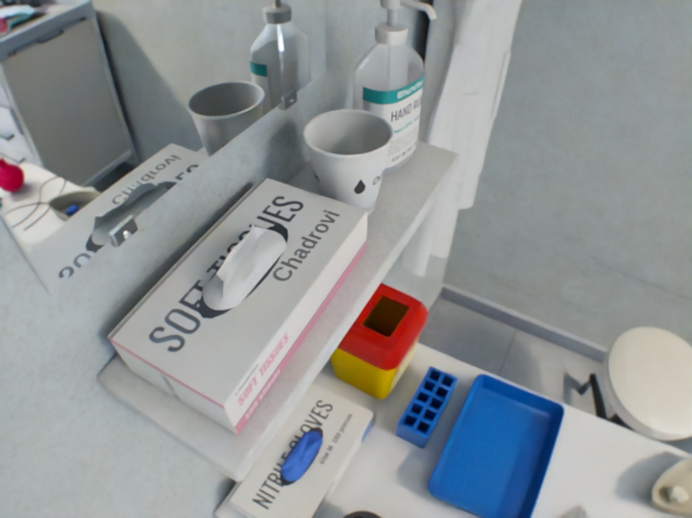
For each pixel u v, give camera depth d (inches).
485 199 59.48
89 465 14.99
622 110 42.68
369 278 16.94
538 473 27.53
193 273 14.47
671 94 38.74
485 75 34.84
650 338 46.05
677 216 46.39
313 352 14.85
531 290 65.55
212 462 12.42
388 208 19.50
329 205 16.63
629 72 39.77
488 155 54.97
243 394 12.32
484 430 30.29
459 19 24.87
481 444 29.61
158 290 13.99
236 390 11.85
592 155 47.81
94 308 13.18
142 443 17.70
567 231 56.02
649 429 39.60
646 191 46.79
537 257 61.18
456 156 22.14
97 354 13.89
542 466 27.59
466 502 26.94
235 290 13.64
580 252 56.95
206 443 12.69
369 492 27.68
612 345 46.37
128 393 13.67
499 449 29.30
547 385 64.85
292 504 24.92
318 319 15.72
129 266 14.00
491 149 54.21
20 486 12.12
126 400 13.58
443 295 75.35
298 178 20.87
